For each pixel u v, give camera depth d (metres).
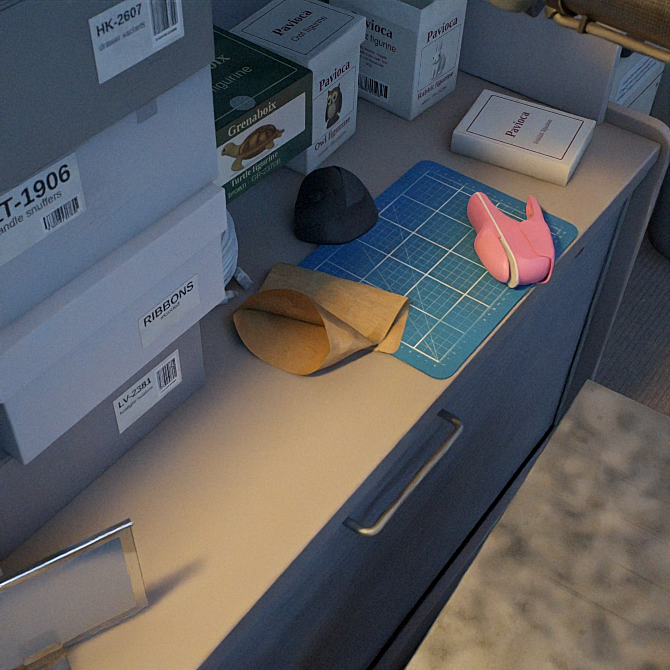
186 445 0.886
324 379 0.946
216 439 0.892
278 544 0.817
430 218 1.117
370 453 0.886
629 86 1.644
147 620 0.766
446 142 1.228
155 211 0.740
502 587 0.873
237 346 0.974
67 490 0.828
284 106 0.958
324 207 1.062
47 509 0.817
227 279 1.018
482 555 0.896
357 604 1.146
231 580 0.793
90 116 0.622
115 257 0.718
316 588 0.978
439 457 0.975
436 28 1.191
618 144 1.235
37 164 0.603
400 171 1.183
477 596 0.867
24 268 0.653
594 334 1.506
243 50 0.989
